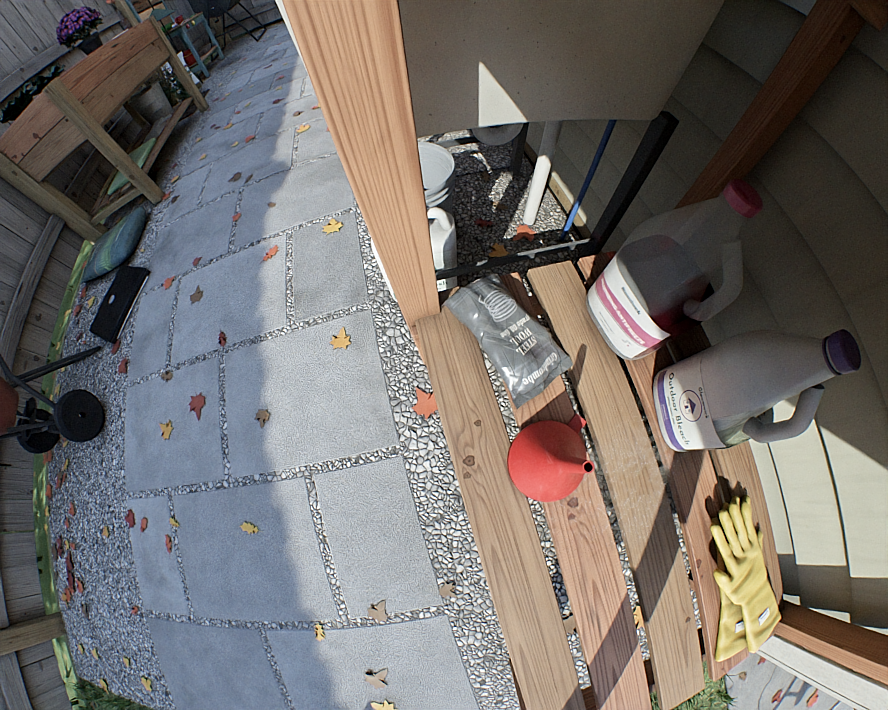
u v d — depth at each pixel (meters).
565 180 0.837
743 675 0.346
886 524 0.131
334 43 0.116
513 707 0.423
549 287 0.498
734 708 0.304
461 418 0.429
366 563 0.580
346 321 0.799
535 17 0.179
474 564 0.574
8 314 0.584
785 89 0.158
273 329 0.804
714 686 0.359
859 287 0.182
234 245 0.938
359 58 0.129
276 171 1.080
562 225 0.890
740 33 0.195
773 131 0.211
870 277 0.165
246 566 0.569
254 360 0.771
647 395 0.423
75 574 0.493
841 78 0.111
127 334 0.841
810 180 0.210
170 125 1.218
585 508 0.371
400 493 0.638
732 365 0.258
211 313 0.838
